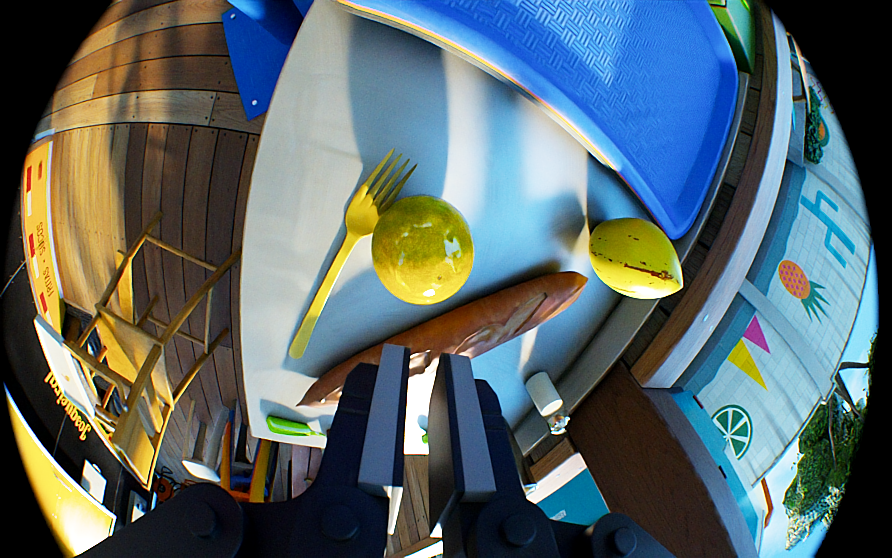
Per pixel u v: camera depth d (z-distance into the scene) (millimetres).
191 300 666
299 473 1273
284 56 579
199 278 952
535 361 344
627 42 114
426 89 145
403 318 251
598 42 117
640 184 176
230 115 641
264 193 156
